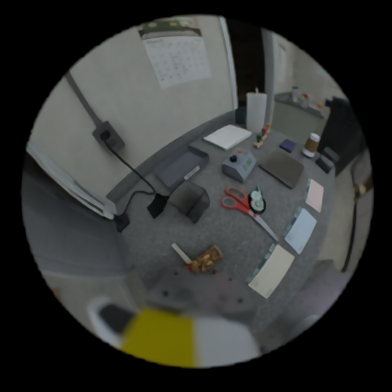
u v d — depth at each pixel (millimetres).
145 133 367
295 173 267
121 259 1042
